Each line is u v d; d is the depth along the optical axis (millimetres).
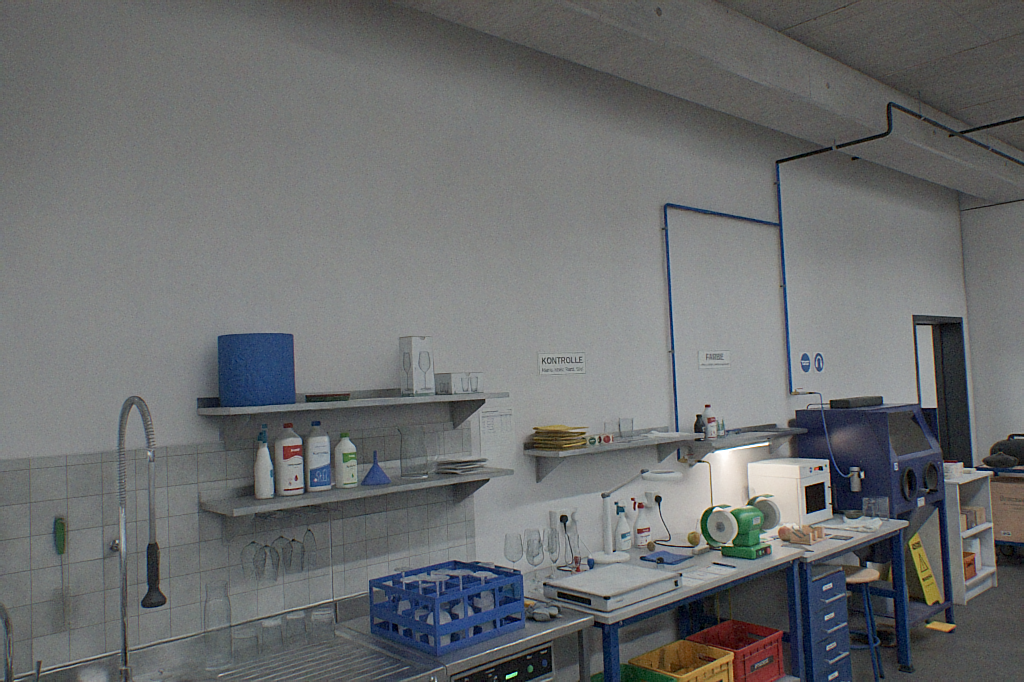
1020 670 4612
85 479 2515
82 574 2492
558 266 3999
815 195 5823
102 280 2593
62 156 2539
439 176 3538
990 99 5438
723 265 4973
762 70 4063
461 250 3593
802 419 5253
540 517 3805
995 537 6997
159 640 2629
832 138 5105
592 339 4130
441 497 3421
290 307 3023
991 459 7006
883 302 6463
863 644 5155
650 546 4025
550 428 3732
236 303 2885
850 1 3880
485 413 3619
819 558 4068
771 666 3823
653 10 3484
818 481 4809
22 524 2394
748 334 5109
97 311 2577
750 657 3712
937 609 5145
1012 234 7389
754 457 5061
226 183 2890
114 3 2674
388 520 3239
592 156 4225
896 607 4806
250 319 2916
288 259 3031
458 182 3607
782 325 5395
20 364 2424
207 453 2774
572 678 3874
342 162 3215
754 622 4290
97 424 2555
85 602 2492
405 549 3284
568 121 4119
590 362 4108
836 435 5082
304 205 3090
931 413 5414
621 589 3119
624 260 4342
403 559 3274
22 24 2489
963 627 5398
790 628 3903
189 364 2759
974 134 6079
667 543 4211
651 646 4279
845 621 4314
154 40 2754
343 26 3260
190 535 2717
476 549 3537
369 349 3241
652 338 4458
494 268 3716
